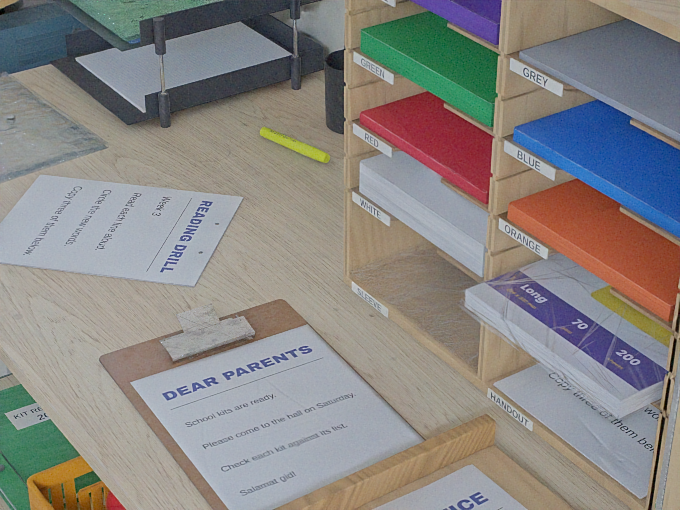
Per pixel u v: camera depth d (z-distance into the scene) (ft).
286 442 4.803
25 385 5.167
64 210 6.096
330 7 7.203
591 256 4.370
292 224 6.017
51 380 5.106
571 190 4.706
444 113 5.205
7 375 7.879
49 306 5.499
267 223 6.024
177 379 5.095
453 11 4.573
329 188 6.275
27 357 5.222
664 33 3.808
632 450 4.706
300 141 6.646
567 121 4.532
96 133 6.709
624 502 4.567
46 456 7.203
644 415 4.861
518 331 4.530
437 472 4.633
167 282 5.629
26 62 7.660
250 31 7.559
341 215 6.081
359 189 5.376
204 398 5.003
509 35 4.353
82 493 6.725
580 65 4.275
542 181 4.735
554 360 4.418
